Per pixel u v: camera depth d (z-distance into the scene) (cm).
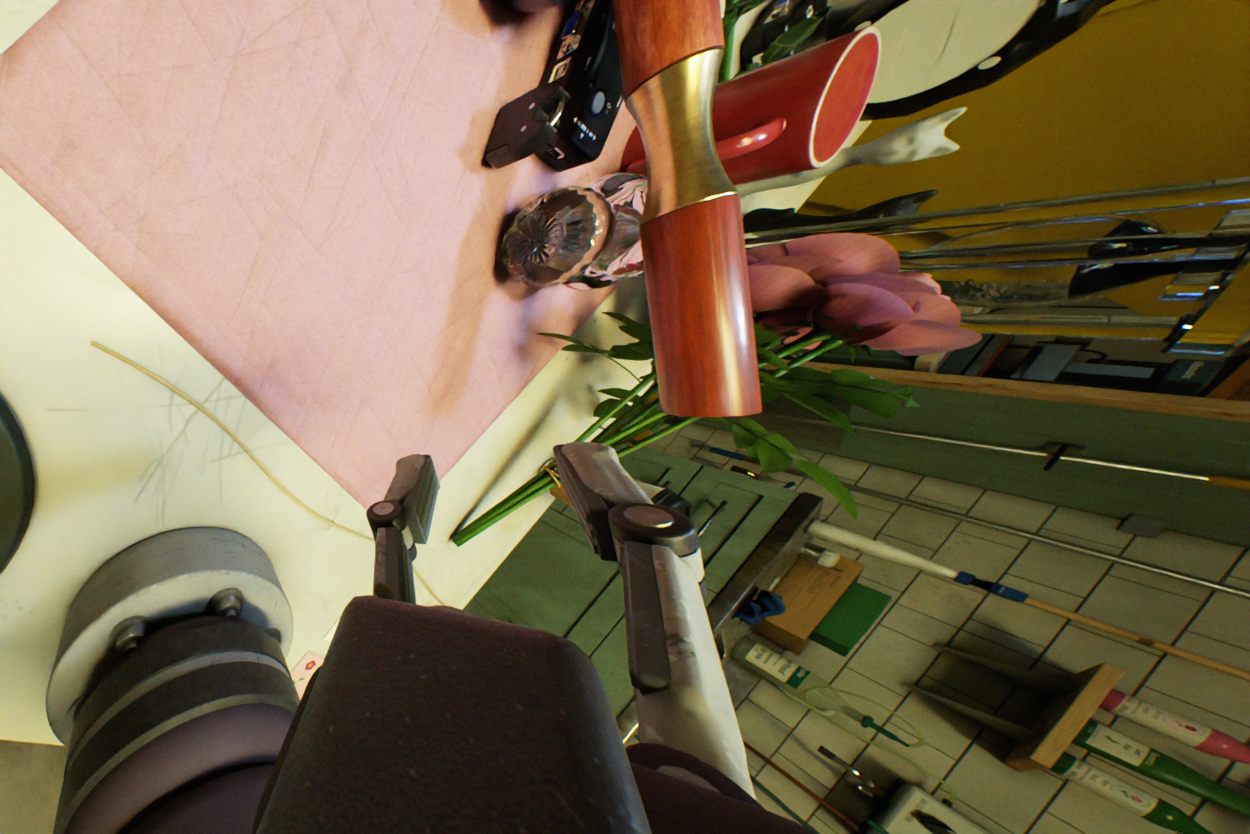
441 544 36.6
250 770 13.9
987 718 90.8
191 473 23.0
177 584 19.6
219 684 15.8
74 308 17.6
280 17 17.2
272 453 24.9
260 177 19.1
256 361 22.3
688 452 169.1
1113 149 41.5
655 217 19.7
